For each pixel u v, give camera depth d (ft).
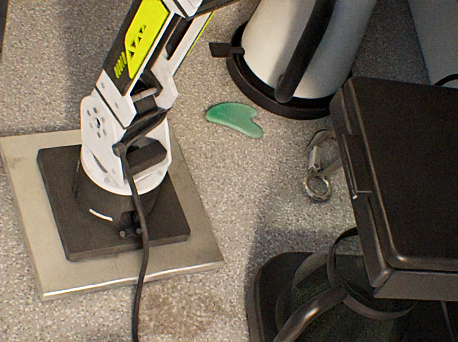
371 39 4.352
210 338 3.078
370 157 2.307
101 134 2.886
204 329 3.090
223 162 3.585
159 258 3.156
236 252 3.333
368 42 4.330
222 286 3.222
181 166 3.443
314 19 3.285
